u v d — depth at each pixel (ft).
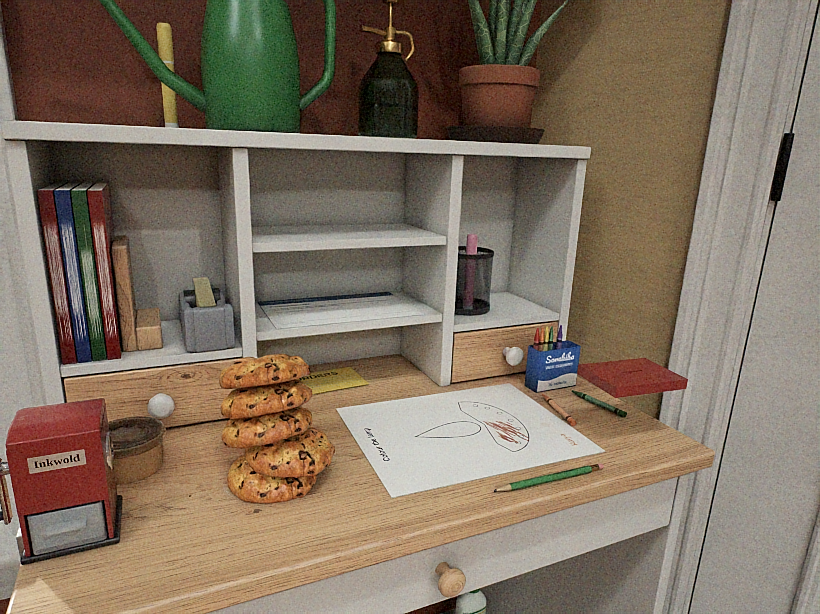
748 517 2.902
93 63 2.358
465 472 2.040
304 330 2.417
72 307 2.039
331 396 2.634
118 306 2.164
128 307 2.178
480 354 2.834
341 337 3.041
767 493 2.820
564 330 3.029
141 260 2.524
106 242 2.029
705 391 2.887
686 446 2.290
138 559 1.564
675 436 2.369
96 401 1.642
